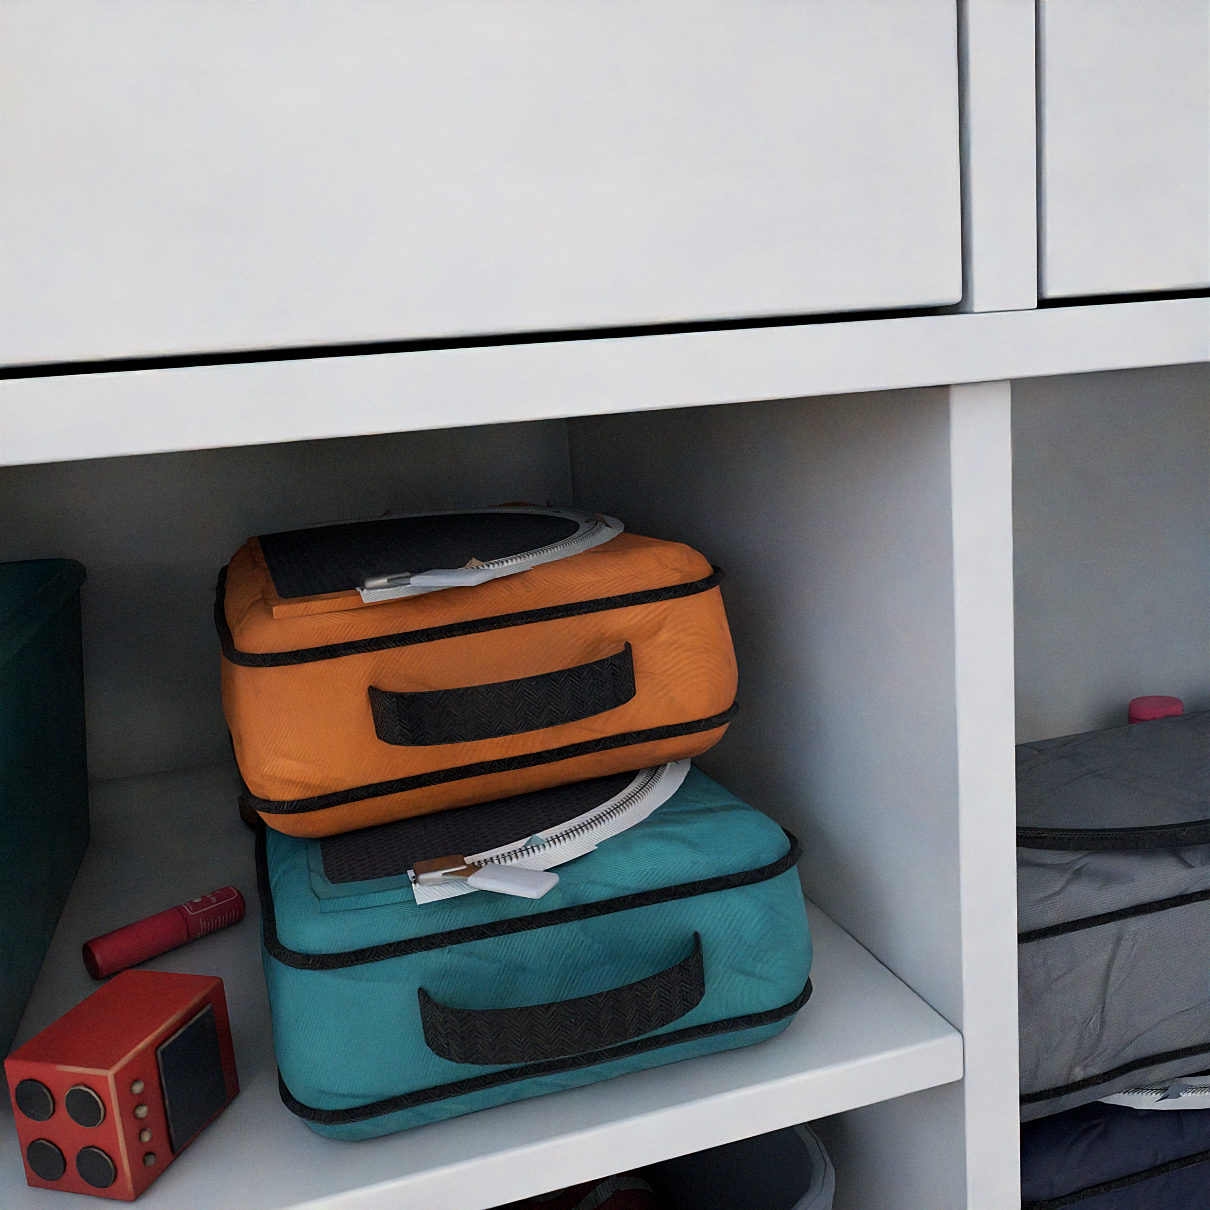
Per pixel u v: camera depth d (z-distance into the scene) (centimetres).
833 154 32.0
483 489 79.7
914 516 38.7
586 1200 60.5
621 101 30.1
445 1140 36.3
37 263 26.8
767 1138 50.0
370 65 28.2
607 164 30.3
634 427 66.2
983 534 36.9
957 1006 40.1
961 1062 40.0
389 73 28.4
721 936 37.8
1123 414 93.8
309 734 37.5
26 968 46.4
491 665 39.2
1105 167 34.6
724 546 55.3
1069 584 94.9
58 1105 34.4
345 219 28.6
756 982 38.1
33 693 49.5
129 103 26.9
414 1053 35.3
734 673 42.7
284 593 39.9
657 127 30.5
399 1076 35.3
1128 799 59.3
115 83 26.7
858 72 31.9
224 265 28.0
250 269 28.2
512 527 49.0
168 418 28.2
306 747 37.5
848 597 43.9
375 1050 35.0
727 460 53.6
